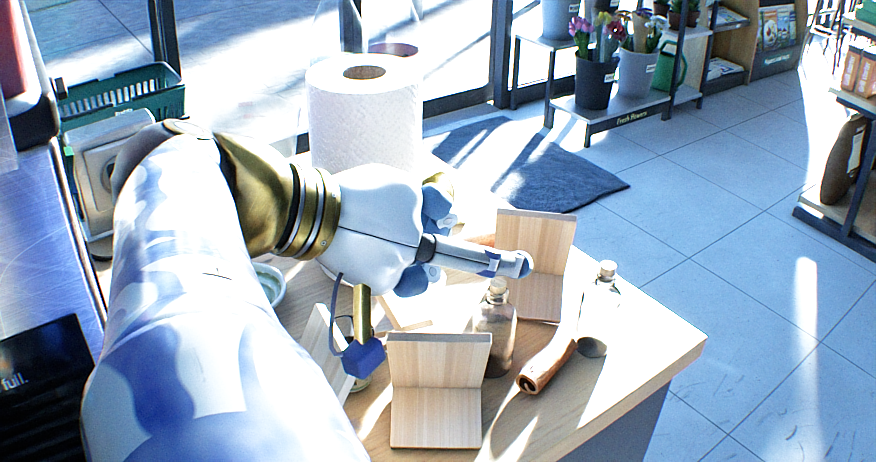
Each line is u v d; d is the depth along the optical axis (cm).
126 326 18.4
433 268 48.0
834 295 219.4
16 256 35.1
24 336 37.2
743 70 398.0
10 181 33.0
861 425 166.3
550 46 310.1
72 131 75.9
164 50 229.5
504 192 273.9
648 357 65.6
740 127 344.1
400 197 43.4
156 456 14.5
